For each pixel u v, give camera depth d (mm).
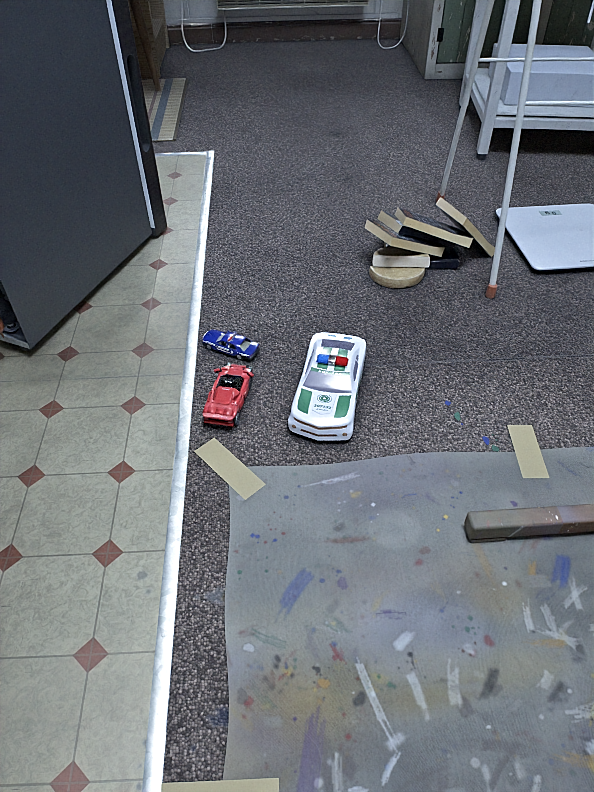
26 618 902
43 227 1221
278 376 1260
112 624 896
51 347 1330
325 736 788
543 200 1762
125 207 1459
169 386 1242
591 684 827
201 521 1020
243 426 1166
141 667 852
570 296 1440
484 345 1321
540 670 842
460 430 1153
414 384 1240
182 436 1147
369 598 921
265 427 1164
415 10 2540
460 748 774
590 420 1167
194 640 880
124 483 1074
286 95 2353
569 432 1146
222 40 2824
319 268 1529
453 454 1112
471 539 979
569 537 988
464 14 2297
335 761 767
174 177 1880
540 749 772
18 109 1079
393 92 2367
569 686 826
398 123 2154
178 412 1192
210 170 1907
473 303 1424
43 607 915
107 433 1156
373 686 831
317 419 1105
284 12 2763
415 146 2020
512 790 739
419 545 982
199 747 781
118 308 1423
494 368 1270
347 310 1410
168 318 1395
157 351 1317
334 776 755
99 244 1406
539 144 2029
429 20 2340
